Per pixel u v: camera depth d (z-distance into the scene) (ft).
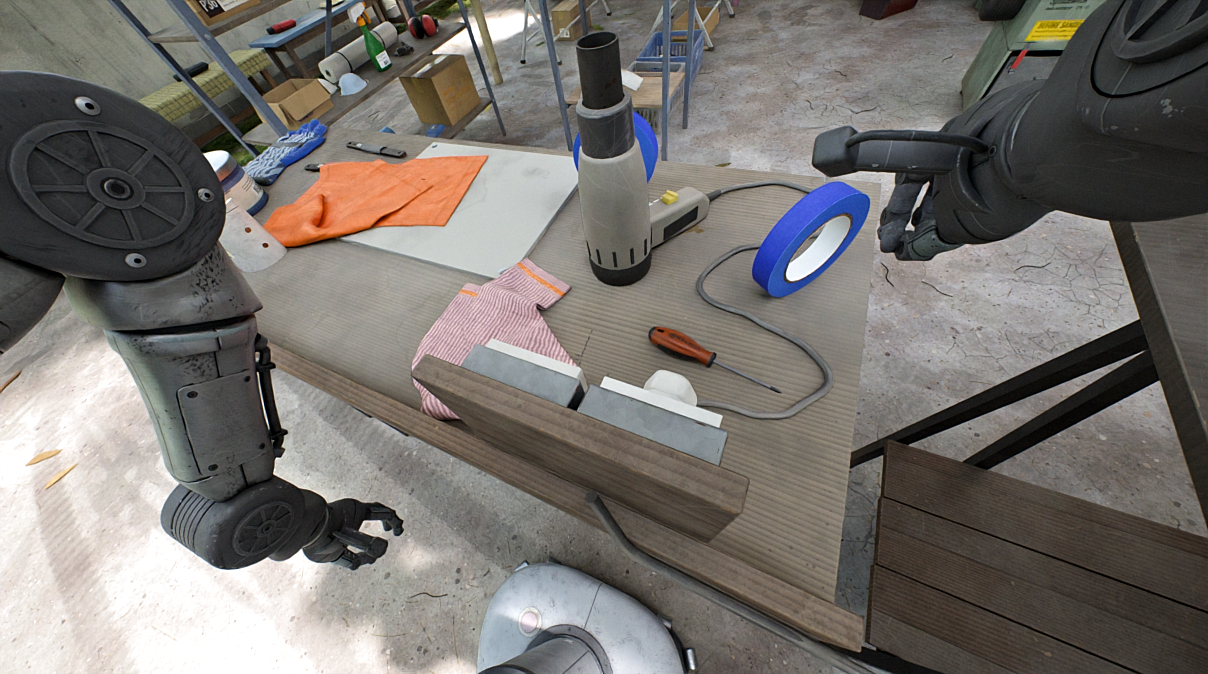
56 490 4.633
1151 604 2.043
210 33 3.720
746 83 7.477
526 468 1.041
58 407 5.455
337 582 3.520
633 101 5.883
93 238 0.519
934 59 6.865
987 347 3.764
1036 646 2.024
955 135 0.413
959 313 4.015
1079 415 1.880
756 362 1.286
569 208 1.935
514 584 2.535
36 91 0.460
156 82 9.241
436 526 3.658
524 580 2.537
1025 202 0.422
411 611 3.290
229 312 0.713
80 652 3.539
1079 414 1.875
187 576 3.779
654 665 2.185
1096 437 3.189
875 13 8.066
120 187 0.530
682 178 1.922
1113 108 0.237
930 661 2.057
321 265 2.006
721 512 0.565
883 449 2.883
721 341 1.354
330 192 2.419
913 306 4.149
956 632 2.104
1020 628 2.072
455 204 2.059
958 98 6.103
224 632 3.437
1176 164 0.285
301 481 4.165
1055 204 0.345
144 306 0.613
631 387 0.755
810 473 1.068
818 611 0.774
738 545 1.000
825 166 0.488
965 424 3.406
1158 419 3.190
